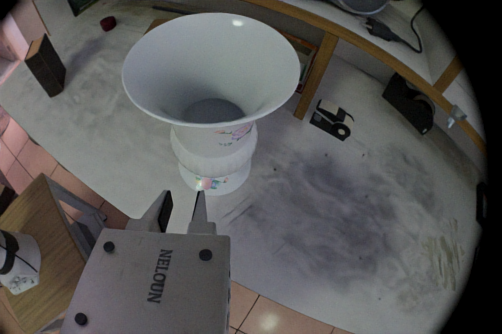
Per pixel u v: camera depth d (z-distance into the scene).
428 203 0.383
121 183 0.400
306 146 0.426
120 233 0.121
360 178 0.404
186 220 0.379
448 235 0.352
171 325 0.081
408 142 0.437
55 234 0.556
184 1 0.605
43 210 0.580
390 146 0.431
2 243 0.391
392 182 0.401
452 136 0.442
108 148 0.425
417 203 0.384
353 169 0.411
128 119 0.448
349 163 0.415
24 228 0.557
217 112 0.371
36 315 0.460
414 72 0.213
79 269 0.525
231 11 0.575
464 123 0.198
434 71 0.203
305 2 0.252
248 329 0.930
